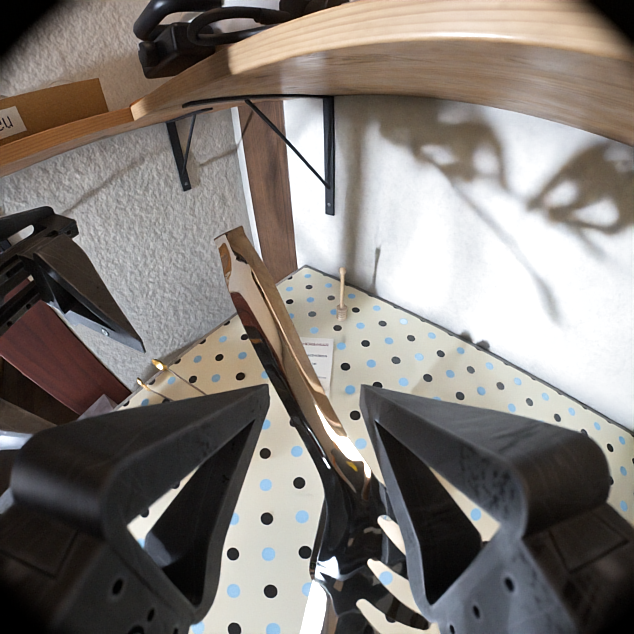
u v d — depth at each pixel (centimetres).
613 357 24.5
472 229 31.2
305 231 53.6
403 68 9.9
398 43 6.0
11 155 12.5
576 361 29.3
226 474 6.0
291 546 22.1
